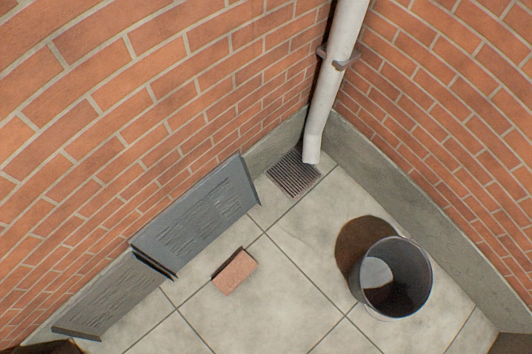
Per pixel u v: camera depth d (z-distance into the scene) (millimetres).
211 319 1137
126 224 818
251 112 888
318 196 1353
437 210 1015
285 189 1361
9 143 350
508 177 670
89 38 344
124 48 404
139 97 510
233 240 1268
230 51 600
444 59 628
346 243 1271
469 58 567
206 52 550
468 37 534
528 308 847
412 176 1041
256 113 918
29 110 345
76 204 580
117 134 536
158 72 499
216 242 1263
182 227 1057
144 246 967
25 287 613
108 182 619
